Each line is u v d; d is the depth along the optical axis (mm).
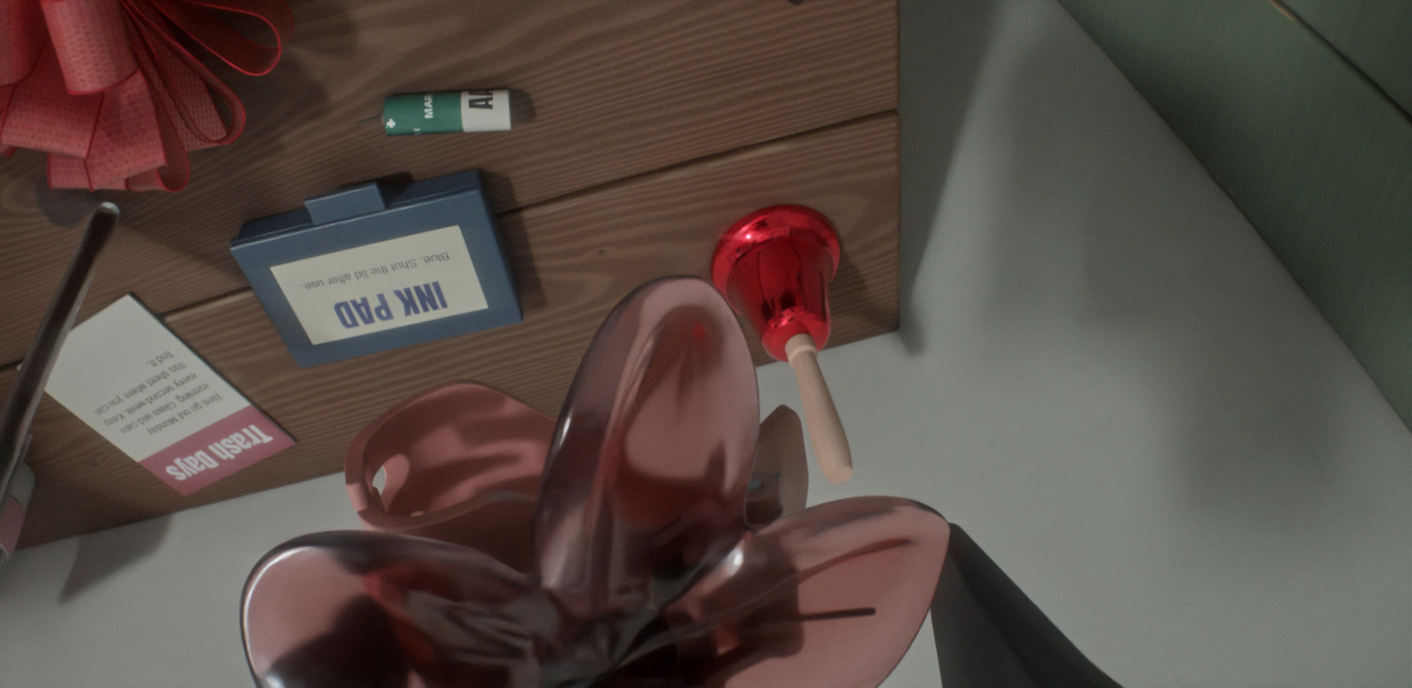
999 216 493
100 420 401
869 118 359
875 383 434
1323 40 360
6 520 393
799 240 378
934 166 532
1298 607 316
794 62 332
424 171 339
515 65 314
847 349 452
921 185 523
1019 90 566
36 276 338
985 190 509
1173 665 315
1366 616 306
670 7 308
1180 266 443
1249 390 386
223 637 407
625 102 333
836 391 436
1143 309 430
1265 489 352
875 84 344
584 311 406
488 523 82
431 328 374
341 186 337
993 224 490
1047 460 386
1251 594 325
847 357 448
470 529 81
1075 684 70
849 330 444
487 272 357
